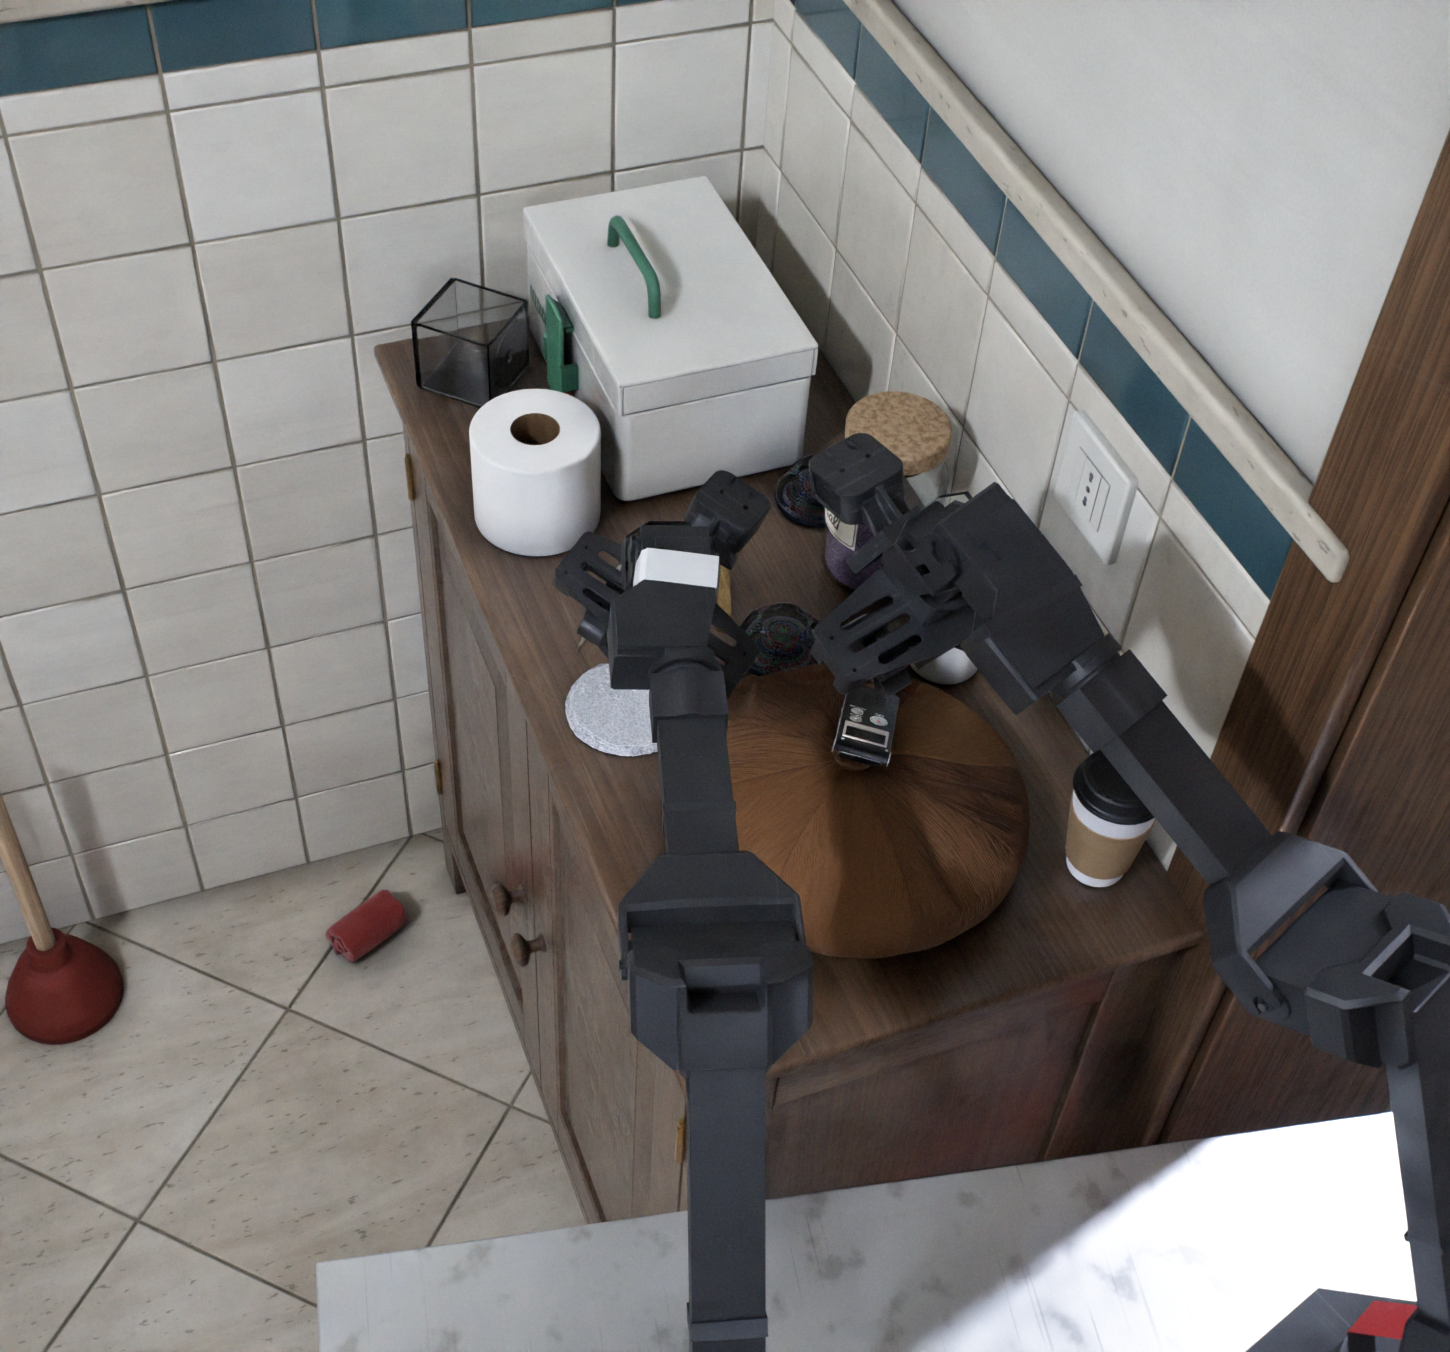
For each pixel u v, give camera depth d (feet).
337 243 5.737
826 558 5.264
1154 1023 4.876
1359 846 4.205
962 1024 4.522
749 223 6.256
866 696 4.584
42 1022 7.134
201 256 5.599
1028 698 3.373
